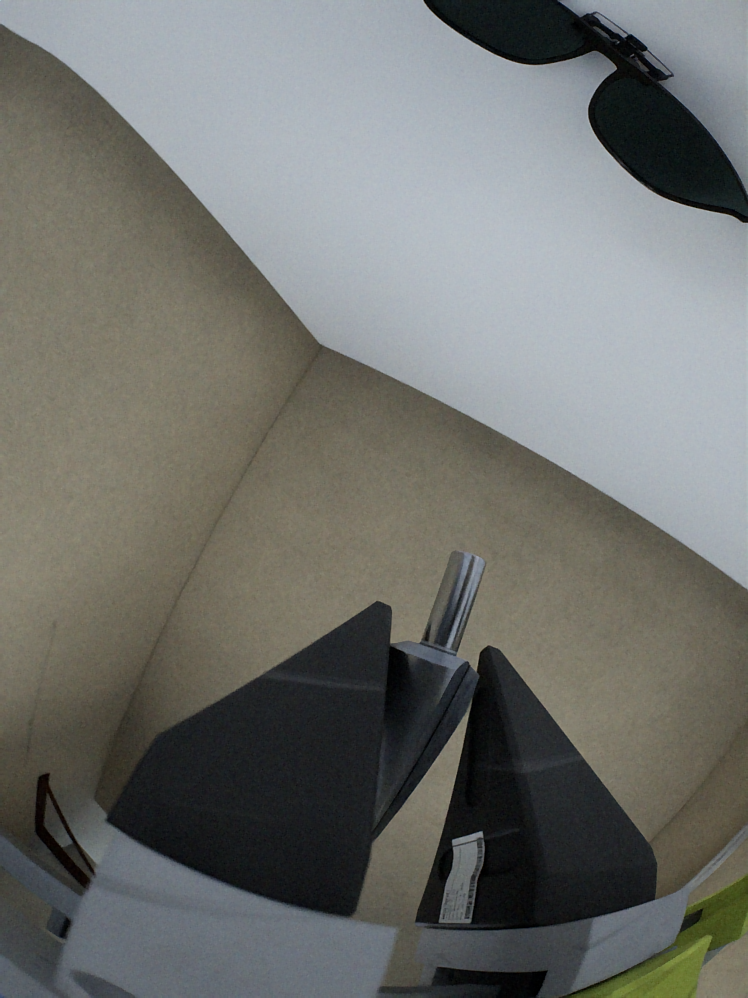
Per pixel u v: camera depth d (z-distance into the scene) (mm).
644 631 560
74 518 492
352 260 319
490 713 65
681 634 537
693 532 402
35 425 376
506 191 158
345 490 750
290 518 774
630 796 503
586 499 625
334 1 73
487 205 175
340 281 375
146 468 579
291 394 818
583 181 125
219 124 192
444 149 151
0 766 459
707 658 511
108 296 379
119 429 497
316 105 152
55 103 164
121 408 483
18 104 121
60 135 203
